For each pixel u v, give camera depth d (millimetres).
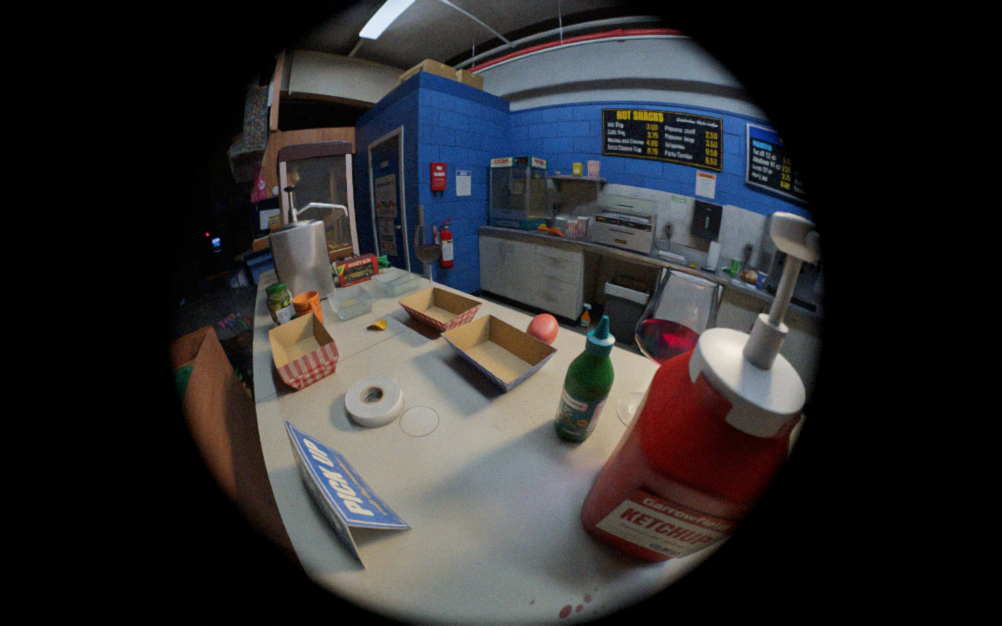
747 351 102
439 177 2182
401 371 439
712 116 1233
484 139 2480
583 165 2356
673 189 1828
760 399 74
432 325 571
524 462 276
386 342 524
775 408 66
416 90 1680
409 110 1829
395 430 315
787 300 76
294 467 218
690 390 120
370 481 232
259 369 384
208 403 244
